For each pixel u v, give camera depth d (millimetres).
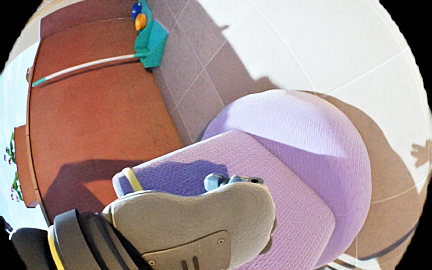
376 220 276
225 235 67
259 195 80
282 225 212
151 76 1034
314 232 210
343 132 249
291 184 275
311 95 356
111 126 816
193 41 648
